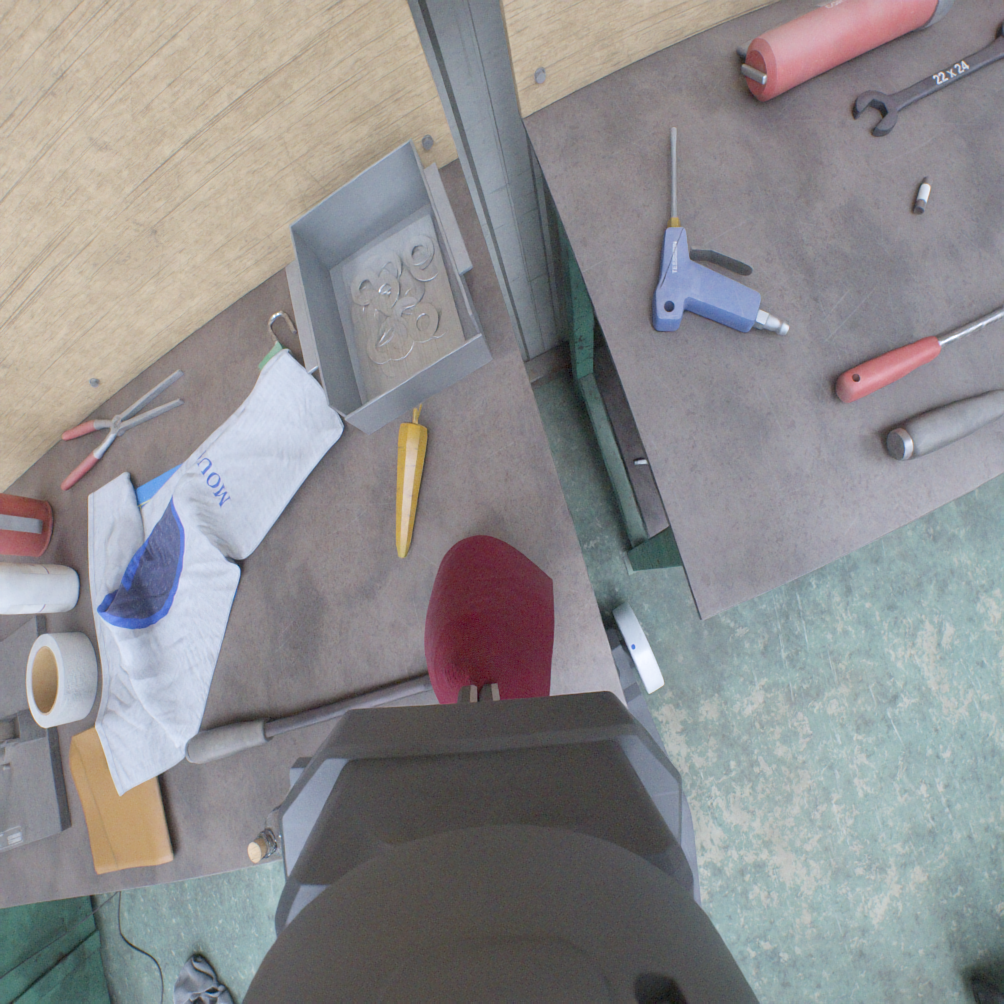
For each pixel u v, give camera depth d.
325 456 0.488
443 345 0.462
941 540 1.028
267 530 0.488
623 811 0.085
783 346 0.393
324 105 0.393
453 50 0.502
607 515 1.239
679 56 0.457
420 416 0.467
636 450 1.075
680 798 0.115
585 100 0.476
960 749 0.950
